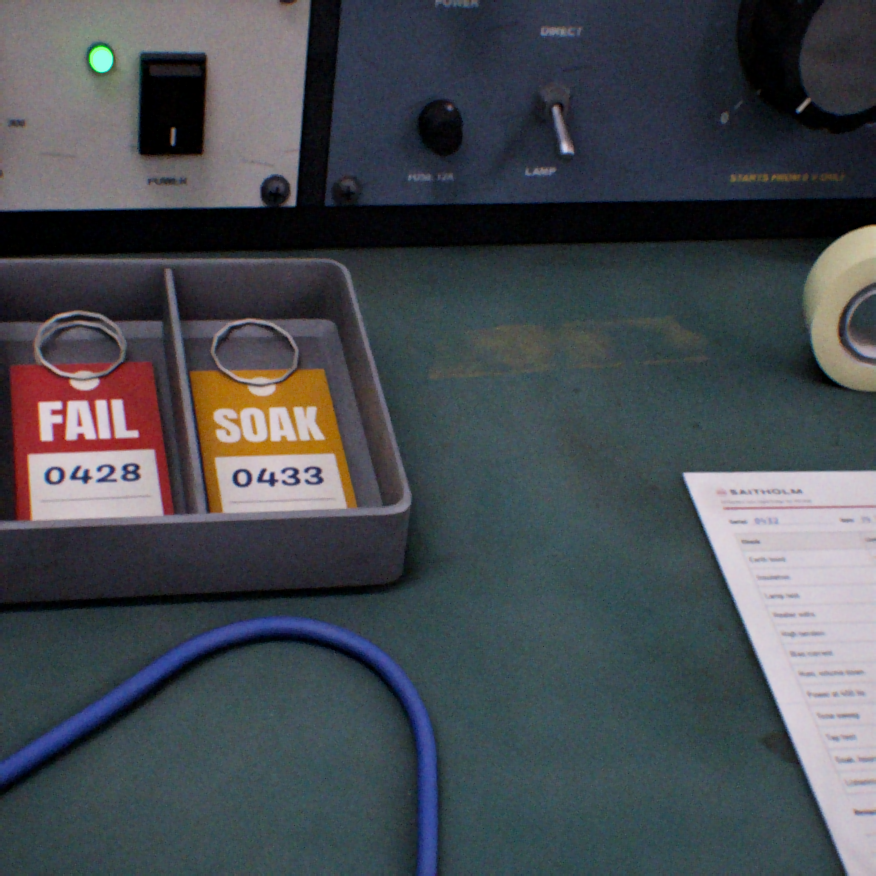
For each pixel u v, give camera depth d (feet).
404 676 1.725
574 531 1.960
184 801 1.595
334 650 1.768
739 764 1.724
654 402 2.170
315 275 2.125
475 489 1.993
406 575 1.867
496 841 1.609
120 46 2.095
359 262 2.321
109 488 1.864
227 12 2.106
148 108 2.126
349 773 1.647
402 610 1.825
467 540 1.924
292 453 1.968
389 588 1.848
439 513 1.952
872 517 2.044
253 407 2.023
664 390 2.192
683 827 1.652
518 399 2.136
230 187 2.233
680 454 2.096
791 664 1.835
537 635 1.824
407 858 1.580
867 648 1.870
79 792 1.587
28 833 1.545
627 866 1.607
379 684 1.740
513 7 2.199
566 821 1.638
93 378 2.003
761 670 1.830
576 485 2.024
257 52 2.144
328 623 1.768
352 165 2.260
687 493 2.040
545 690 1.765
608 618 1.859
